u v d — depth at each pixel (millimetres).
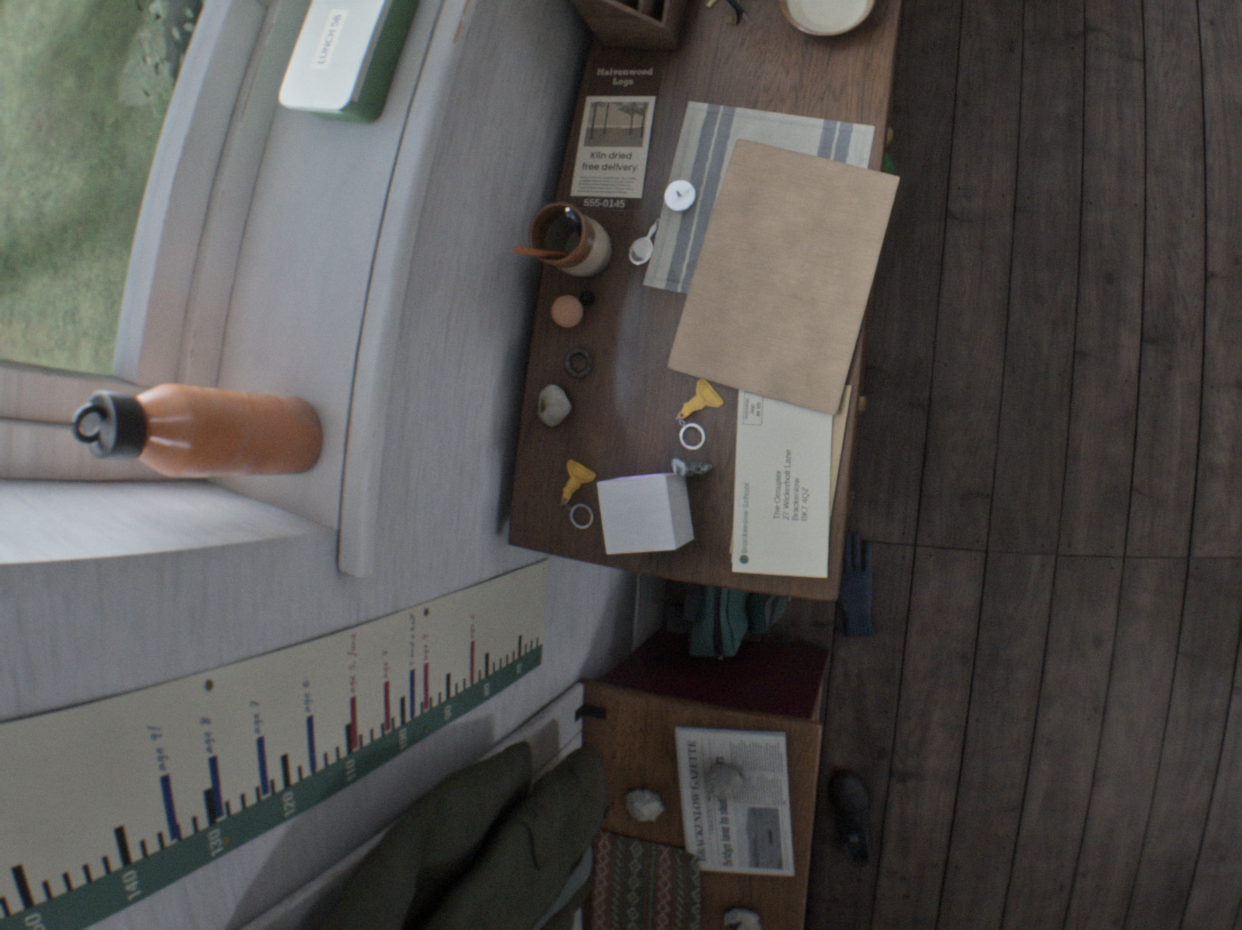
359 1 604
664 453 881
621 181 958
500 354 874
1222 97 1841
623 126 976
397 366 658
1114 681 1522
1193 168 1797
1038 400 1675
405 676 635
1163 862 1399
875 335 1711
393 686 610
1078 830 1432
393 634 623
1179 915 1355
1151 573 1580
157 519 399
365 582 588
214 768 346
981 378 1688
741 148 963
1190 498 1618
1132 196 1782
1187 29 1885
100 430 343
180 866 274
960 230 1765
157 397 397
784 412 888
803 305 917
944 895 1394
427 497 709
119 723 270
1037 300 1727
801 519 859
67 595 257
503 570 879
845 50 999
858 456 1650
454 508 765
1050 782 1465
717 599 1247
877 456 1650
